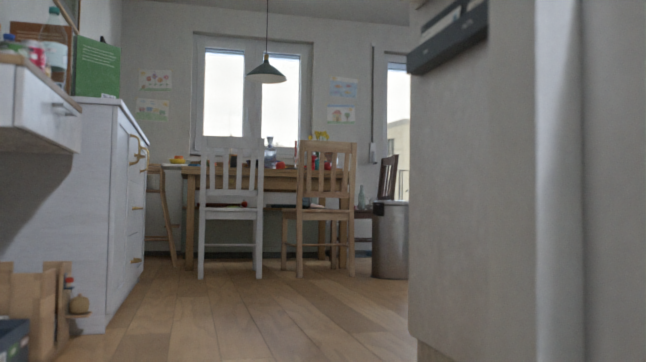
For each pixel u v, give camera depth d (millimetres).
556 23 879
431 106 1482
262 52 5514
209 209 3540
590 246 852
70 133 1730
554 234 860
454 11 1349
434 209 1447
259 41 5532
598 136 842
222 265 4328
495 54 986
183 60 5249
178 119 5212
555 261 859
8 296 1813
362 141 5636
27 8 2266
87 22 3527
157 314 2337
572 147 875
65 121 1658
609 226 815
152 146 5145
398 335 2013
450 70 1378
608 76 825
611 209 812
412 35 1625
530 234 870
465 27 1210
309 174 3687
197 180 3999
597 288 835
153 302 2625
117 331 2011
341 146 3736
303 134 5575
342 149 3738
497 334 955
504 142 950
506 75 949
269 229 4964
